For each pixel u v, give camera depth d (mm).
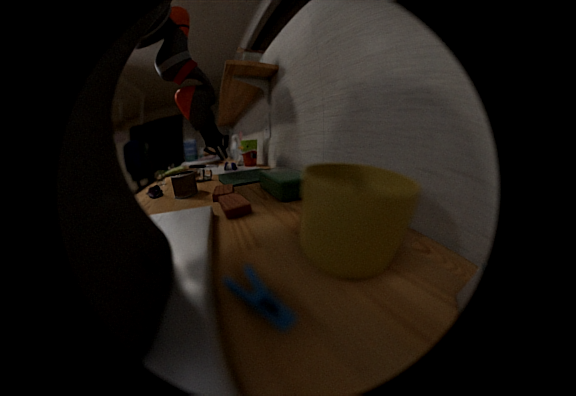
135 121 1926
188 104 363
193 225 154
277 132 520
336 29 136
